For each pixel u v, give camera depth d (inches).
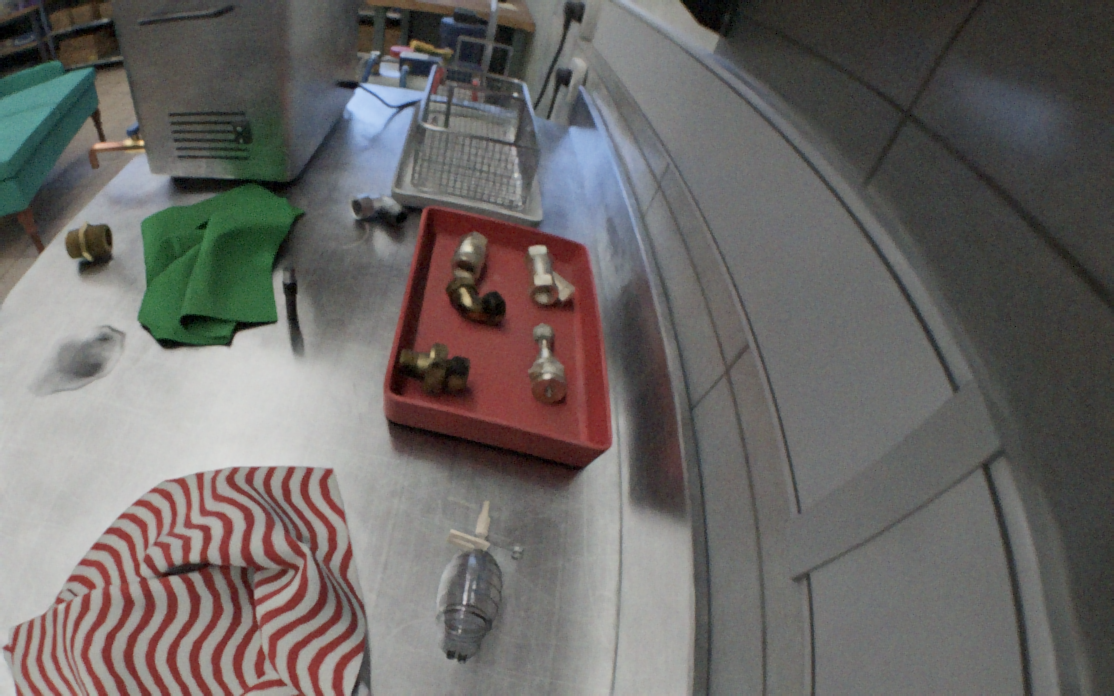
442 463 13.72
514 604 12.09
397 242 17.85
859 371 4.18
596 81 20.04
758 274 6.61
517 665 11.46
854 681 3.67
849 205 3.84
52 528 12.90
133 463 13.72
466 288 15.26
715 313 9.99
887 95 2.46
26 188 58.47
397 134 22.31
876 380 3.84
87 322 16.17
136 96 15.64
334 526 12.87
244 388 14.77
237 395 14.66
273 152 17.60
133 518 12.90
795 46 4.26
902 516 3.31
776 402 6.19
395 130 22.55
